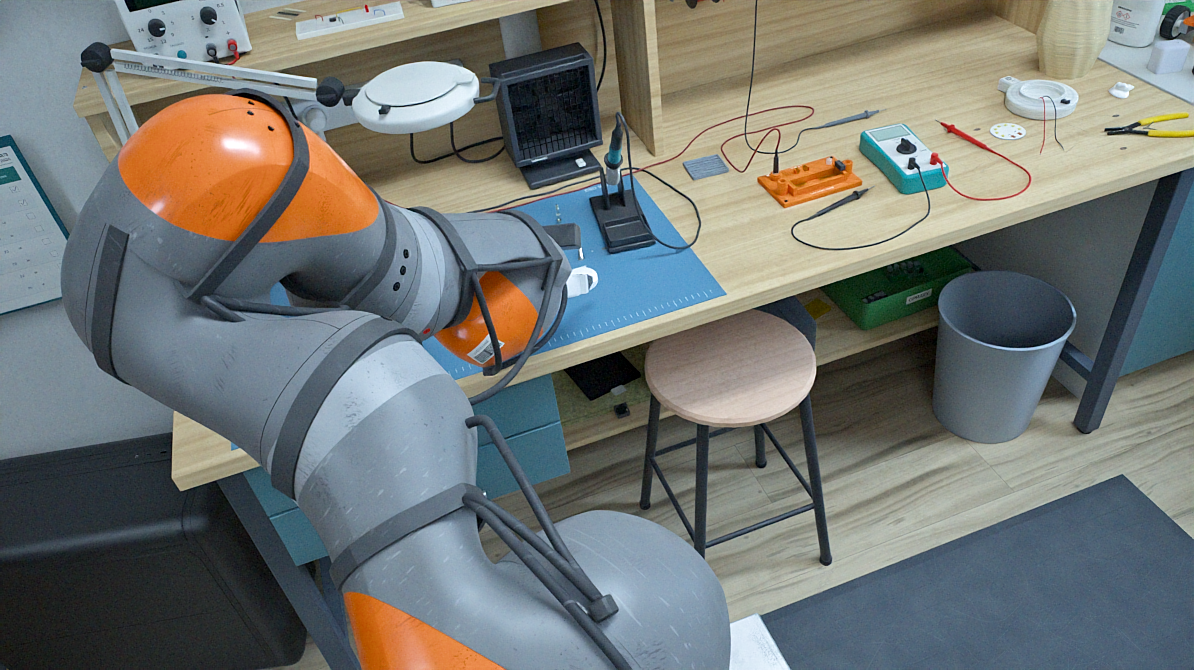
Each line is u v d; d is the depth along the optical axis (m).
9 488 1.592
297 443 0.563
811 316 2.048
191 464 1.194
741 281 1.362
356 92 1.173
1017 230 2.164
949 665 1.673
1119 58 1.765
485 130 1.773
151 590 1.584
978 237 2.316
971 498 1.956
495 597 0.527
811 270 1.364
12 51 1.434
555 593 0.516
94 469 1.605
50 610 1.586
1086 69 1.709
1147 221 1.691
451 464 0.569
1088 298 2.006
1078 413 2.040
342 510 0.554
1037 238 2.105
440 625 0.515
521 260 0.943
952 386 2.009
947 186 1.494
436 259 0.812
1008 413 1.984
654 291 1.363
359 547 0.540
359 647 0.548
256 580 1.635
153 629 1.659
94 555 1.505
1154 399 2.112
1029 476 1.984
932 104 1.708
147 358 0.613
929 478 2.009
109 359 0.629
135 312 0.609
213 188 0.588
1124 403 2.112
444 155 1.752
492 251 0.883
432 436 0.570
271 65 1.320
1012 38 1.882
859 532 1.921
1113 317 1.848
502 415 1.342
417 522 0.538
